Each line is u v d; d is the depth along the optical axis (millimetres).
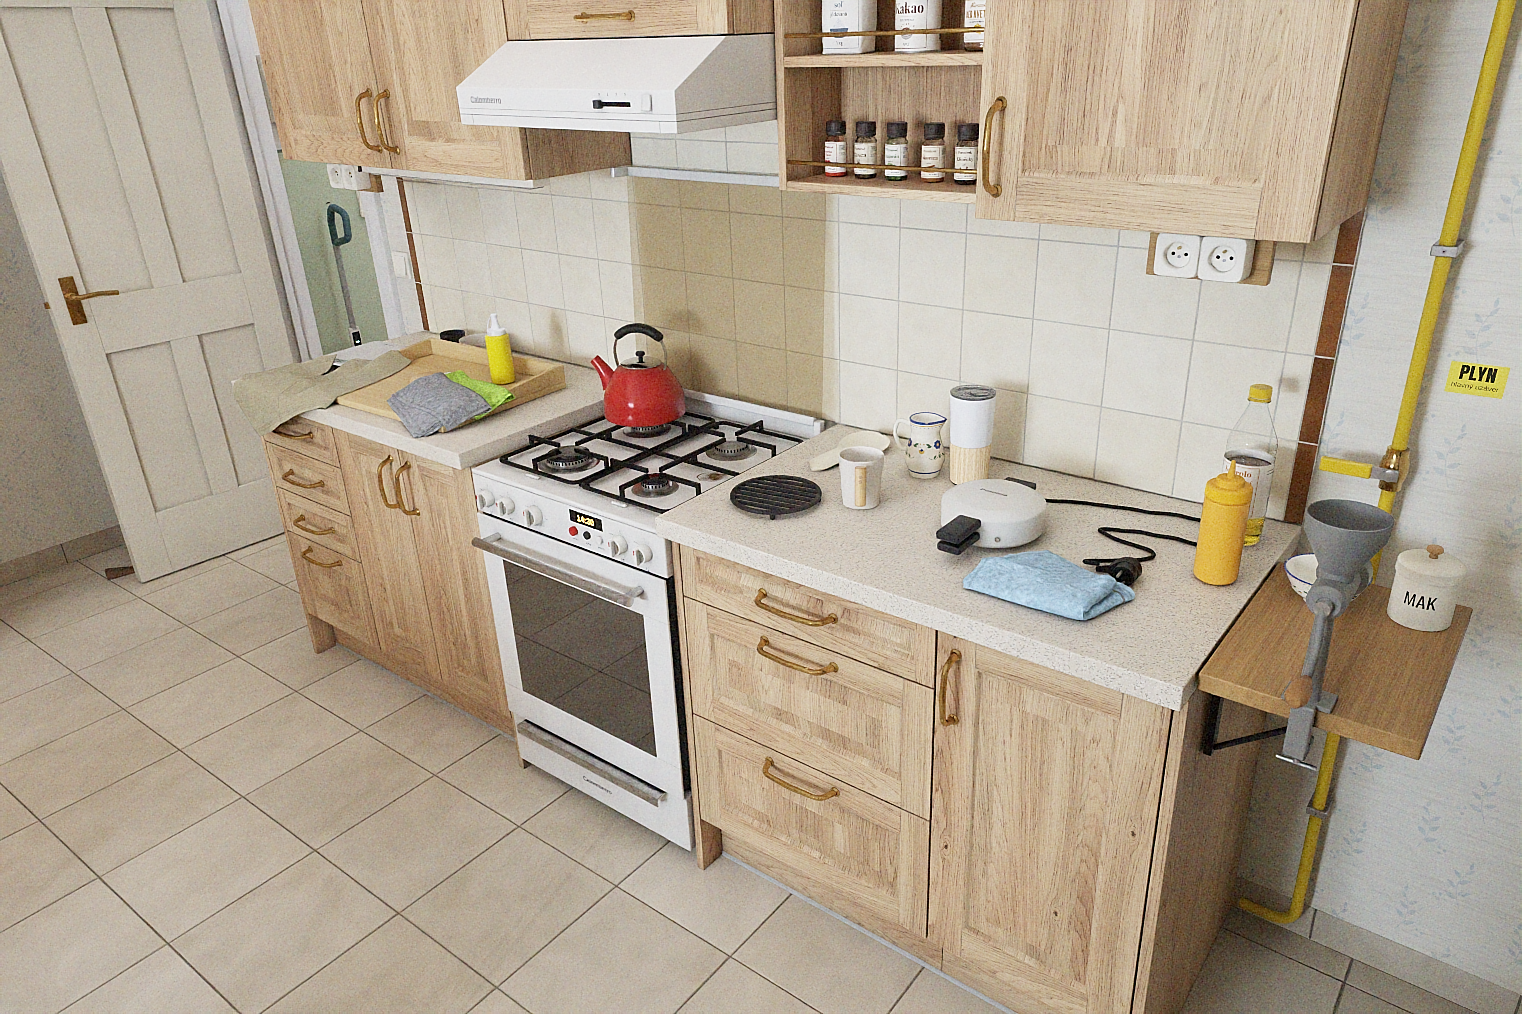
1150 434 2010
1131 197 1555
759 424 2496
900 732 1880
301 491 3002
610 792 2524
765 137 2315
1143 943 1705
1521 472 1676
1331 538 1304
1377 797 1999
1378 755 1970
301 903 2377
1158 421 1992
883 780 1945
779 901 2324
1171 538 1861
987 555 1833
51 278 3371
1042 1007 1988
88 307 3465
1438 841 1959
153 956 2261
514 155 2341
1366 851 2050
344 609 3115
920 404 2307
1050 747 1683
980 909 1912
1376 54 1467
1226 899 2189
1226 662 1510
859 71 2110
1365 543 1290
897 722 1882
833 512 2016
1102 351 2011
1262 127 1428
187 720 3034
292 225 3934
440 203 3098
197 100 3560
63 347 3452
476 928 2289
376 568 2888
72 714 3085
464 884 2407
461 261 3134
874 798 1977
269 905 2376
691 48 1900
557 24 2129
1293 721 1411
